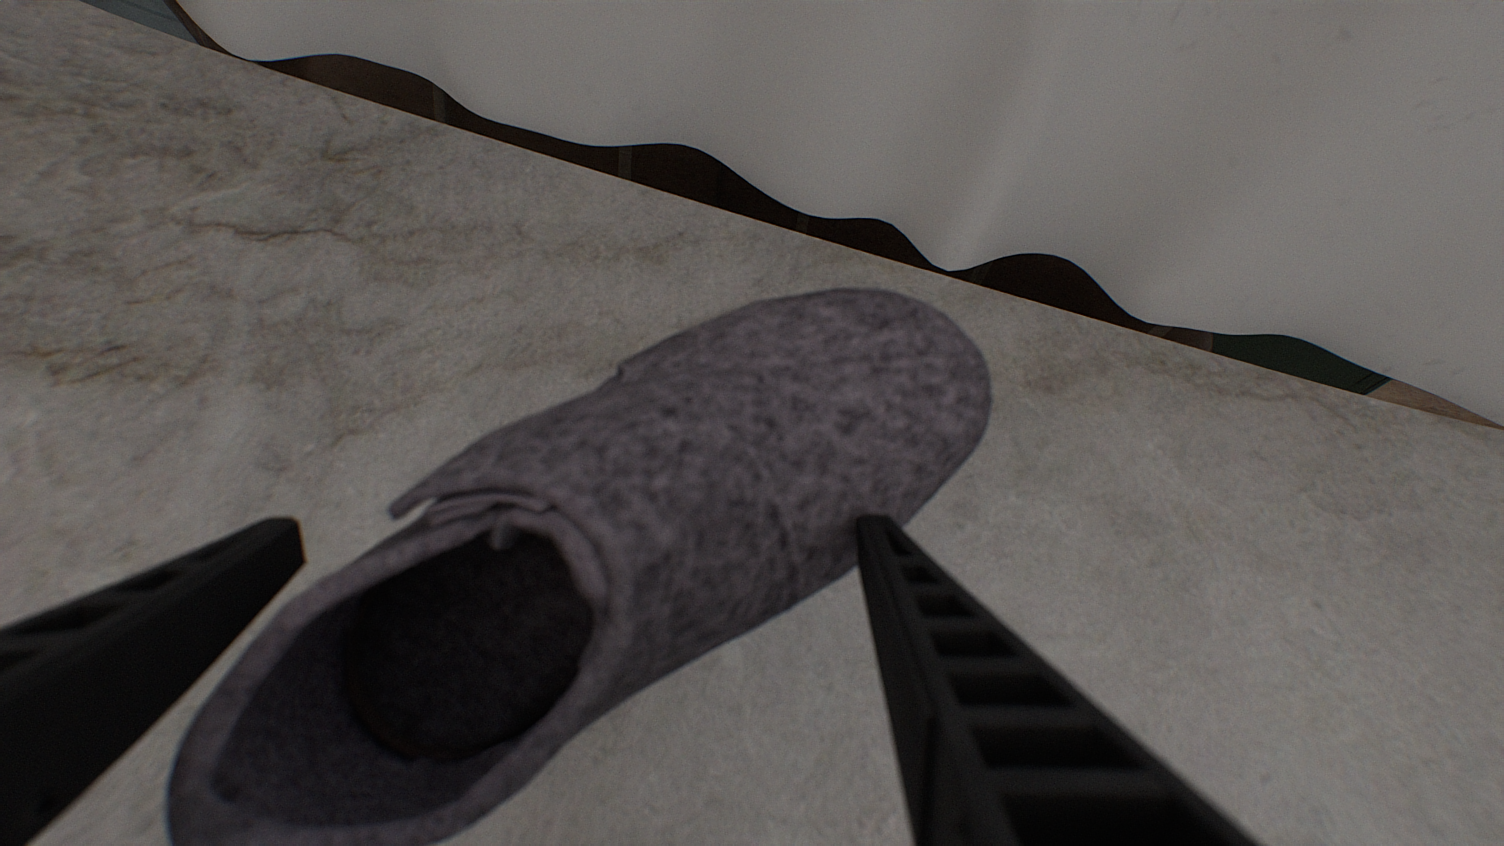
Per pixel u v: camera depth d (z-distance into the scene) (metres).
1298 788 0.316
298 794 0.130
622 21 0.366
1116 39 0.308
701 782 0.294
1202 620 0.342
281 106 0.414
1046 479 0.364
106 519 0.315
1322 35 0.289
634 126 0.418
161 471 0.325
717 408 0.126
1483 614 0.357
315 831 0.114
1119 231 0.392
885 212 0.417
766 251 0.406
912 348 0.141
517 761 0.115
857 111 0.361
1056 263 0.733
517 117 0.420
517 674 0.158
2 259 0.360
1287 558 0.359
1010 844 0.065
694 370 0.131
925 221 0.401
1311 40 0.292
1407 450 0.391
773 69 0.361
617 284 0.387
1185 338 0.741
